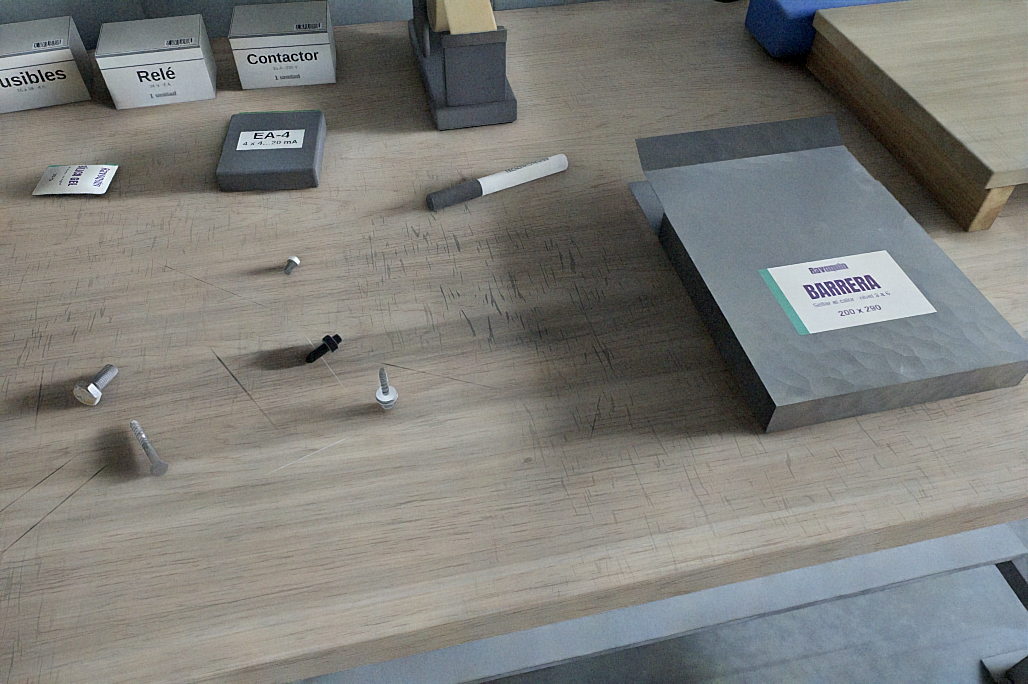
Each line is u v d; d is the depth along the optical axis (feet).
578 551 1.541
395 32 3.013
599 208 2.281
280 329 1.942
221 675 1.393
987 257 2.148
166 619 1.442
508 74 2.802
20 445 1.701
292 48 2.634
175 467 1.666
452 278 2.073
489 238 2.185
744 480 1.655
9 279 2.057
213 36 2.981
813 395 1.683
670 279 2.077
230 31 2.592
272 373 1.845
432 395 1.804
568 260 2.125
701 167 2.255
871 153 2.483
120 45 2.521
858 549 1.645
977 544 4.112
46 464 1.668
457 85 2.430
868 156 2.472
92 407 1.772
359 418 1.758
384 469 1.666
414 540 1.554
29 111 2.611
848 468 1.678
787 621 4.449
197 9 2.896
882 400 1.746
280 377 1.837
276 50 2.631
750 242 2.026
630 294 2.037
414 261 2.117
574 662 4.283
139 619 1.441
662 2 3.210
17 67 2.514
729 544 1.554
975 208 2.168
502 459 1.686
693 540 1.559
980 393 1.821
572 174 2.394
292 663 1.423
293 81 2.721
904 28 2.604
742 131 2.307
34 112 2.607
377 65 2.839
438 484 1.642
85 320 1.957
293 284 2.052
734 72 2.825
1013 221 2.256
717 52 2.925
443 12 2.522
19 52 2.486
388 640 1.444
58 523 1.573
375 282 2.060
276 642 1.414
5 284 2.043
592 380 1.838
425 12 2.566
